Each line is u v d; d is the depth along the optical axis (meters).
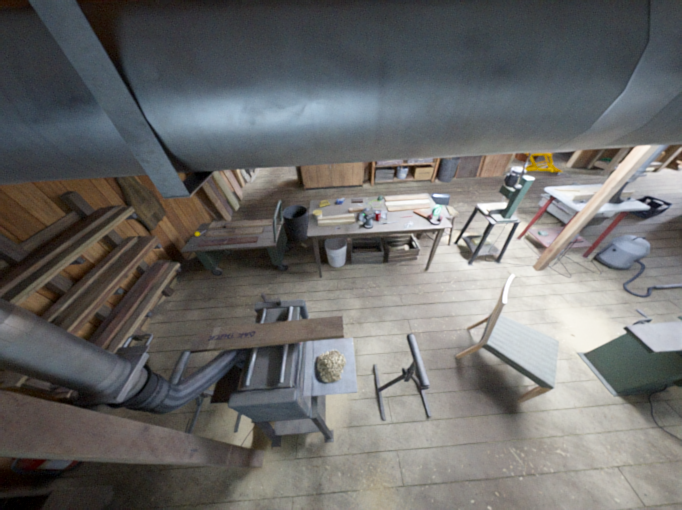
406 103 0.154
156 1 0.144
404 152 0.196
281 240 3.001
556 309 2.502
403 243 3.346
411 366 1.539
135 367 0.673
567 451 1.621
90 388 0.583
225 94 0.146
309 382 1.342
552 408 1.818
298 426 1.653
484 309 2.537
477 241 3.112
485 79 0.149
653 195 4.281
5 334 0.425
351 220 2.503
